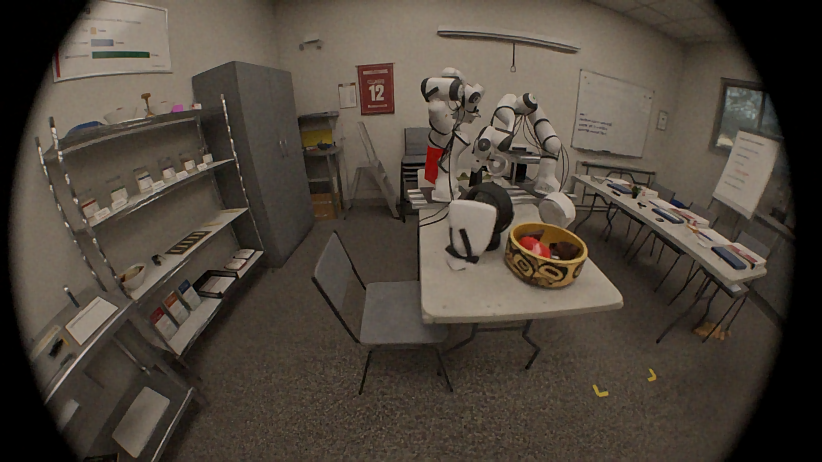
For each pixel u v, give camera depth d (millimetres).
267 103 1711
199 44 1231
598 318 1415
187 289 1266
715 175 1741
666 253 2001
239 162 1626
